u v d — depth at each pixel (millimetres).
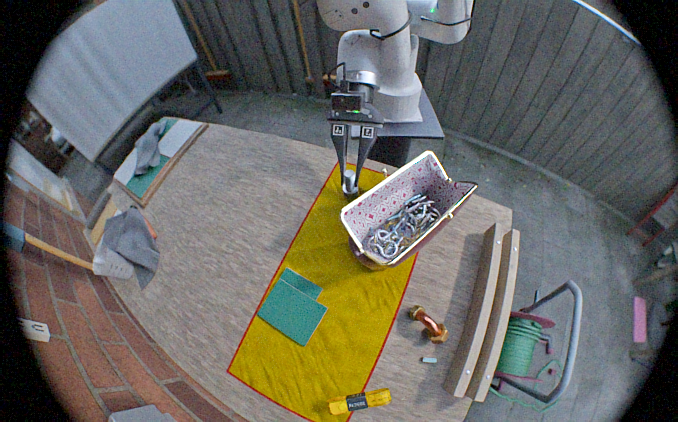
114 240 425
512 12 683
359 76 304
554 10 528
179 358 303
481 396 220
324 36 1324
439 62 1190
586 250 1107
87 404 84
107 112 941
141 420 104
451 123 1573
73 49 483
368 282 360
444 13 215
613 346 725
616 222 1159
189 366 297
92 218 455
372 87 328
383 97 434
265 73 1837
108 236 426
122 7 620
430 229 266
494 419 742
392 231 384
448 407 251
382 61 290
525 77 961
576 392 673
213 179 492
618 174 956
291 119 1871
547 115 1066
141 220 420
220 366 301
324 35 1316
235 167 502
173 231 432
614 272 975
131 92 1057
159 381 222
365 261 305
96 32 565
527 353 603
